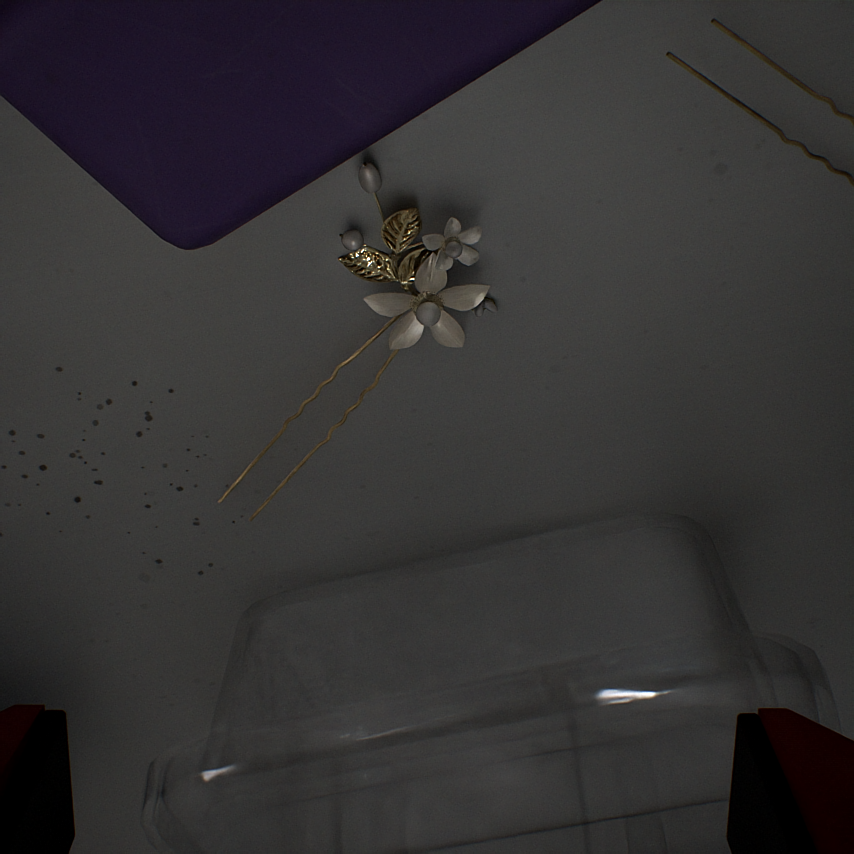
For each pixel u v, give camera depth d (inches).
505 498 15.61
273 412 14.49
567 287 13.48
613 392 14.51
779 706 18.83
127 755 18.95
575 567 16.53
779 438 15.12
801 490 15.74
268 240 12.92
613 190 12.70
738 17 11.53
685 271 13.41
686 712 18.84
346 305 13.51
